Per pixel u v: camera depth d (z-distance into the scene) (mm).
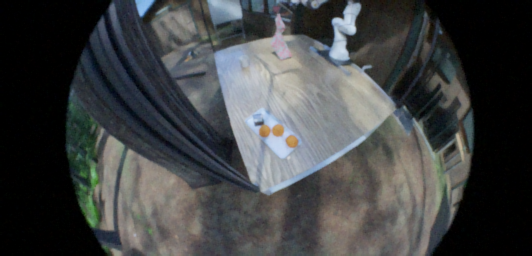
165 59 3651
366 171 1139
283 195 1113
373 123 614
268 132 568
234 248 832
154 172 1236
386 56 1198
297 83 805
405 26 516
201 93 1953
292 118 658
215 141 1121
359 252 652
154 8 1760
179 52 3682
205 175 1045
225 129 1534
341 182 1121
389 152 1208
